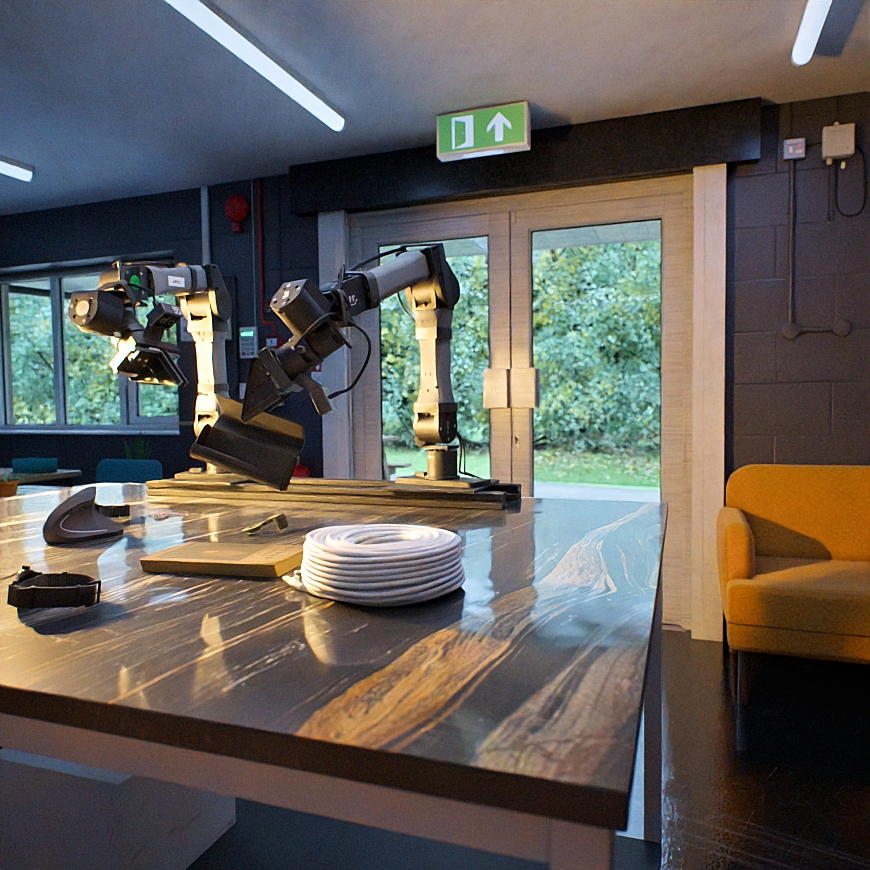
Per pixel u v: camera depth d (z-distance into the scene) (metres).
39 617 0.651
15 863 1.190
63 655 0.551
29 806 1.172
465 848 1.303
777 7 2.190
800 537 2.739
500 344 3.445
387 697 0.465
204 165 3.569
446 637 0.581
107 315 1.171
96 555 0.918
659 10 2.198
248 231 3.817
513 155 3.189
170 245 4.000
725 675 2.664
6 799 1.189
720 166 2.940
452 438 1.350
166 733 0.447
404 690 0.476
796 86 2.749
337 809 0.418
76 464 4.326
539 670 0.508
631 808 1.806
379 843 1.321
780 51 2.469
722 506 3.006
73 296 1.167
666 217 3.153
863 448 2.868
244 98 2.792
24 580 0.680
